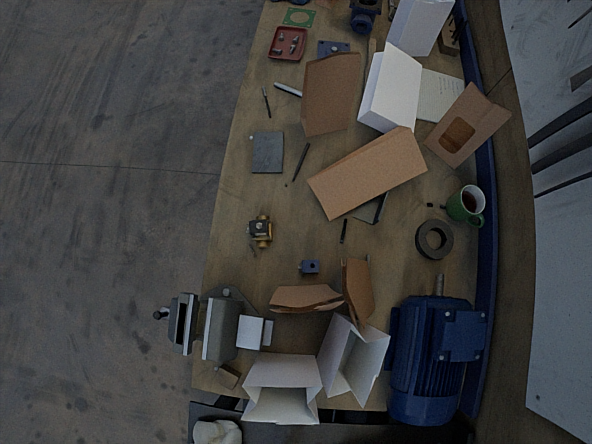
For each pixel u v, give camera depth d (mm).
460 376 566
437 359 511
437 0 720
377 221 742
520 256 604
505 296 642
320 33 915
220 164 1783
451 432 678
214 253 781
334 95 689
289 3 949
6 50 2040
